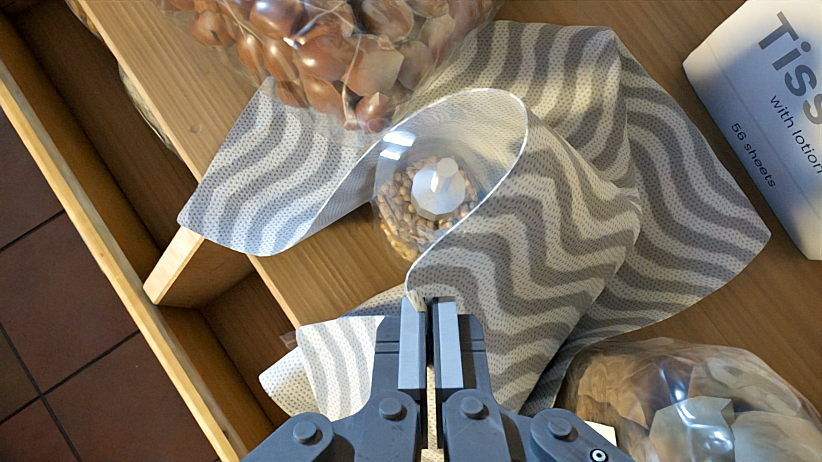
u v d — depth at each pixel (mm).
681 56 282
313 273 255
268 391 232
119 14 273
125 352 1270
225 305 507
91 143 526
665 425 150
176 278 382
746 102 251
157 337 401
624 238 217
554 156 167
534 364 219
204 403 395
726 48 247
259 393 495
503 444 119
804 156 236
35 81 486
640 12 285
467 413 125
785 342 258
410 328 152
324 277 255
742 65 243
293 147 263
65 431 1235
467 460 116
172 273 379
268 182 259
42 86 496
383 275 256
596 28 266
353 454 124
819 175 233
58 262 1298
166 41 271
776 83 232
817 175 234
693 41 283
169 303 425
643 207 262
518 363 211
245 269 480
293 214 254
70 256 1302
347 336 208
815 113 221
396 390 133
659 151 263
